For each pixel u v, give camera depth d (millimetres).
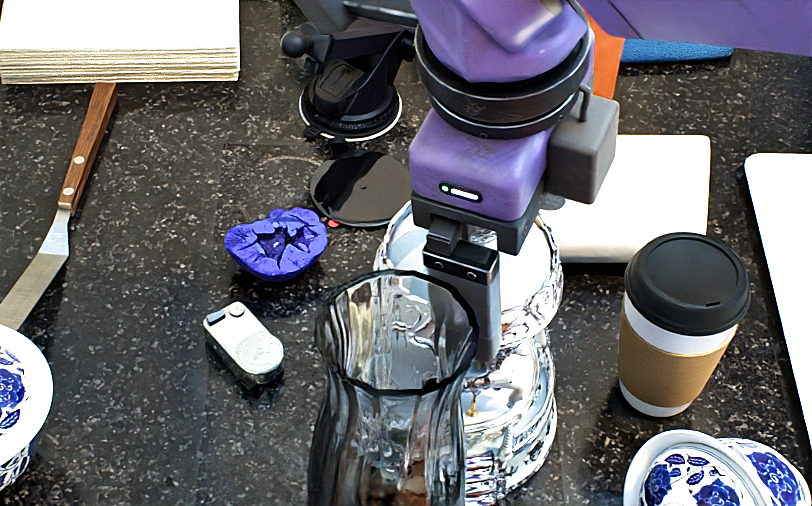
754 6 405
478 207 564
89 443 767
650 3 436
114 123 933
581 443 781
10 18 950
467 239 586
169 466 760
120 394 789
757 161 921
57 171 901
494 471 738
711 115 964
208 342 810
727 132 954
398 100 954
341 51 881
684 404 781
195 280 847
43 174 899
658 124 956
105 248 860
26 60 939
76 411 780
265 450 769
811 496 765
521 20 487
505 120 539
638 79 985
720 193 915
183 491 750
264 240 846
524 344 762
